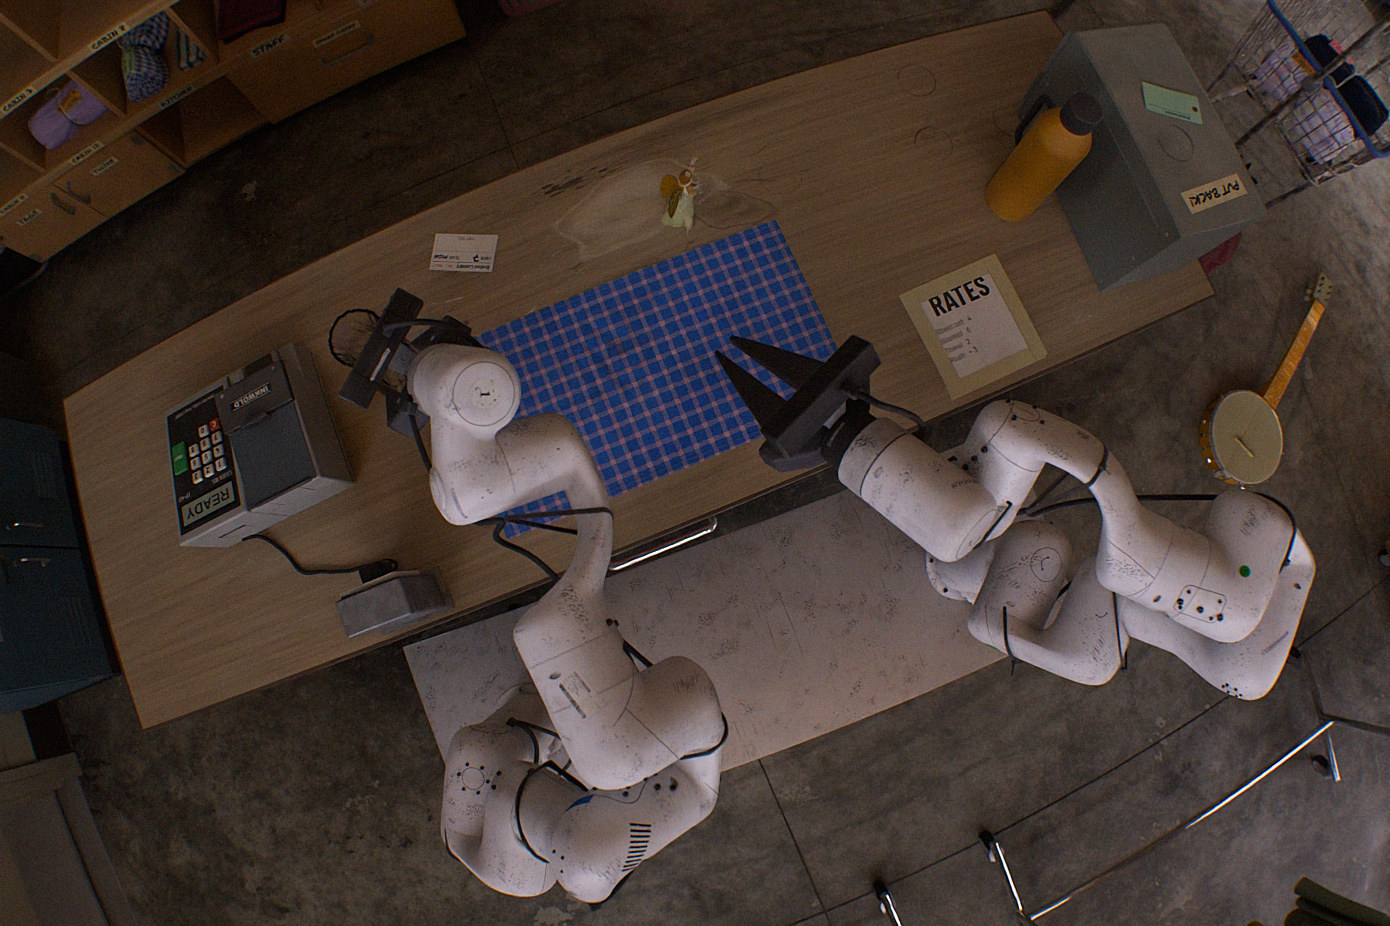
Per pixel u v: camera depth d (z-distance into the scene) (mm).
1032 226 1038
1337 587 1837
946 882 1739
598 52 2107
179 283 2013
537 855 693
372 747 1807
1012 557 851
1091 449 581
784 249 1032
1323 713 1678
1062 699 1810
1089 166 931
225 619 960
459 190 2040
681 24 2121
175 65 1675
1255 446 1834
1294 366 1857
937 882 1740
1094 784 1771
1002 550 872
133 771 1785
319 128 2085
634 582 1141
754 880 1750
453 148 2062
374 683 1833
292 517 982
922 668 1116
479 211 1048
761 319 1016
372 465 992
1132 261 914
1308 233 2015
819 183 1049
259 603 963
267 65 1750
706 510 980
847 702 1110
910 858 1752
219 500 873
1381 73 2135
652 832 600
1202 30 2138
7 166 1647
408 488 987
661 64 2098
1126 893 1716
